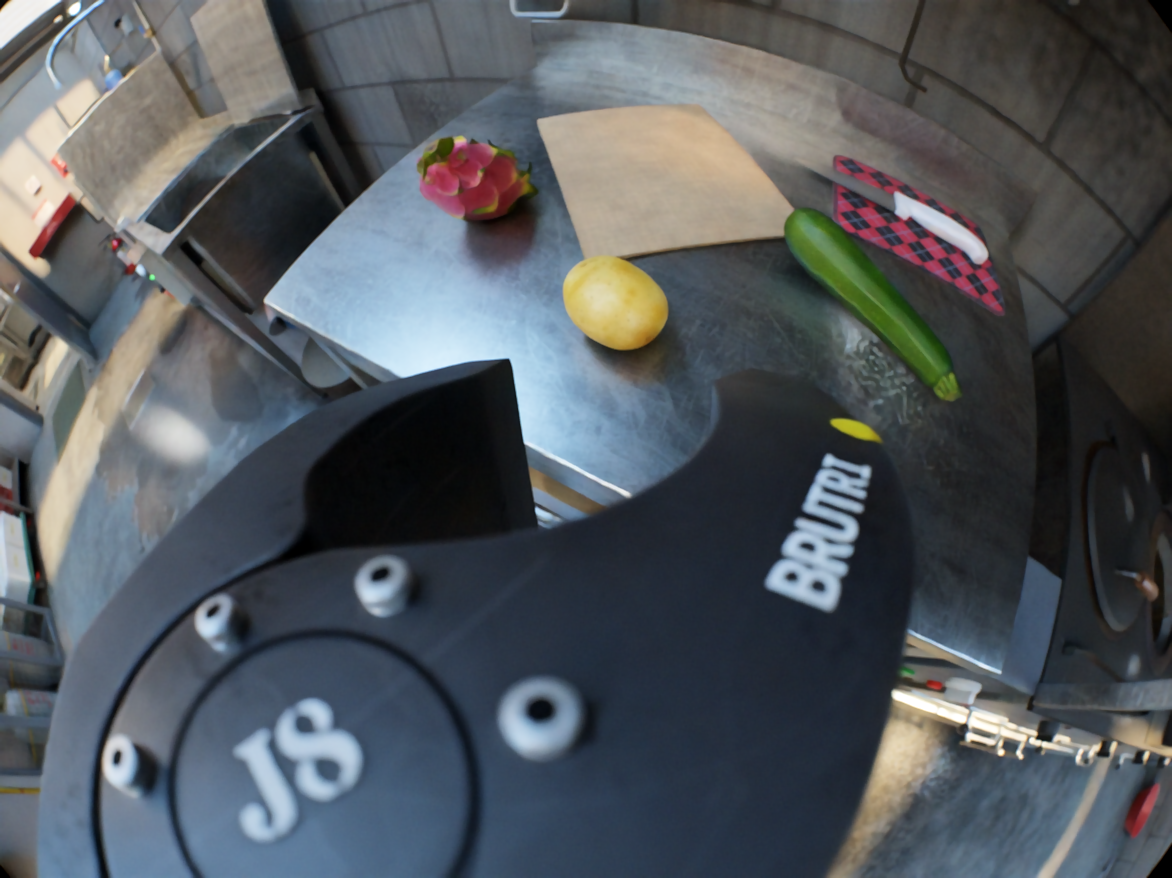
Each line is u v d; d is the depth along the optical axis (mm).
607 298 261
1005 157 274
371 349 327
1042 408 380
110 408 1521
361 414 60
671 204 354
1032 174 257
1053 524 297
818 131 419
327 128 817
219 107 938
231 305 844
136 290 1956
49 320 1231
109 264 1955
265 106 740
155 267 809
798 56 360
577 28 442
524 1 438
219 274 788
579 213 357
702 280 325
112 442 1419
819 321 303
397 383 80
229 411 1366
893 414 270
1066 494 285
